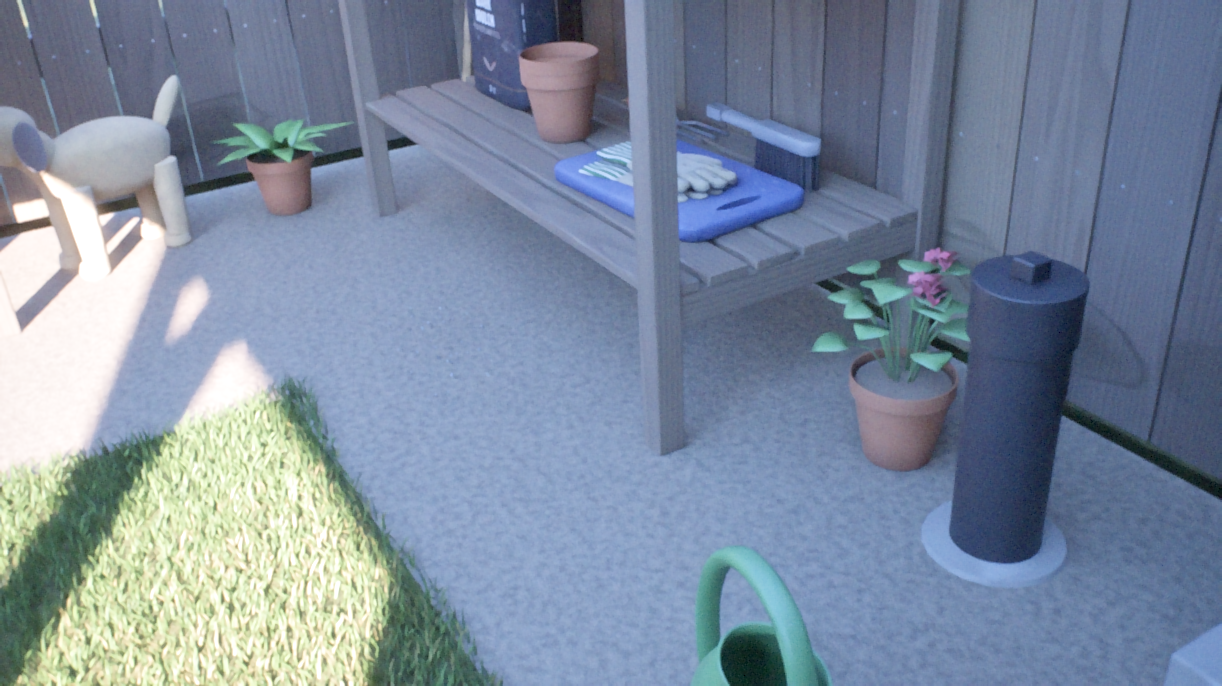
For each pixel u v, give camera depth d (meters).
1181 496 1.525
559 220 1.799
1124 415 1.611
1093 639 1.301
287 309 2.178
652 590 1.414
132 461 1.699
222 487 1.639
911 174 1.752
